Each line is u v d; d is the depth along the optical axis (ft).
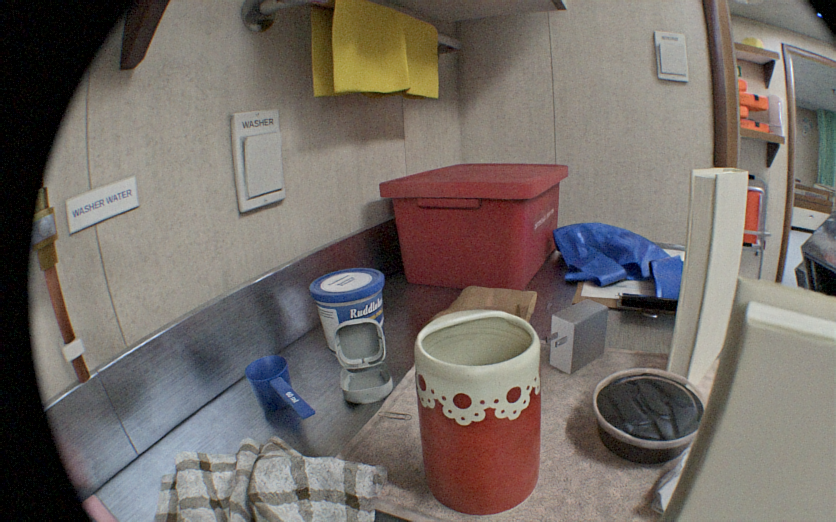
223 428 1.086
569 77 2.729
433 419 0.752
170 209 1.067
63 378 0.665
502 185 1.752
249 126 1.302
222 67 1.126
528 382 0.734
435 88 2.143
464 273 2.069
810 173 16.492
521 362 0.709
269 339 1.509
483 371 0.684
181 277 1.150
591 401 1.182
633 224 2.971
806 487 0.166
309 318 1.737
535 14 2.607
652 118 2.609
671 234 2.873
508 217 1.854
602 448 0.986
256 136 1.306
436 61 2.092
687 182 2.678
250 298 1.398
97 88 0.649
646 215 2.904
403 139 2.436
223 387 1.279
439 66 2.724
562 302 1.911
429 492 0.887
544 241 2.363
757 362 0.181
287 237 1.653
